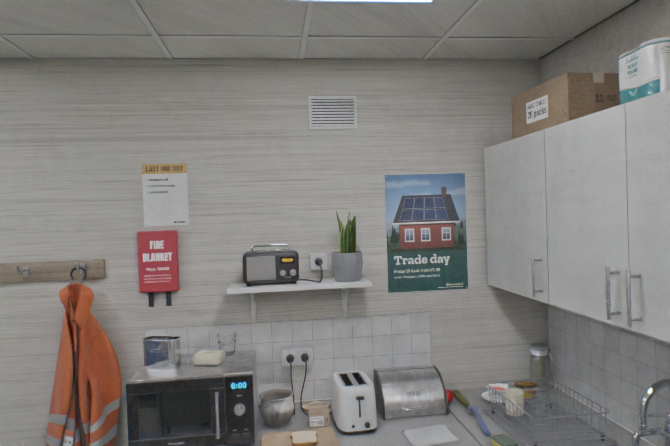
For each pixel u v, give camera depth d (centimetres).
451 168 259.6
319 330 251.7
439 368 260.0
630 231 154.6
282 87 249.1
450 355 260.6
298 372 250.7
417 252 257.6
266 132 248.4
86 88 238.4
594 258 172.5
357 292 254.6
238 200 247.2
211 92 245.1
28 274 234.5
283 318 250.4
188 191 244.4
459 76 259.6
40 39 211.9
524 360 265.3
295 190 250.4
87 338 227.4
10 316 235.5
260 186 248.4
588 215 175.0
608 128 163.0
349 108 252.2
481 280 262.1
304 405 241.8
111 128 239.9
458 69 259.5
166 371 210.9
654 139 143.6
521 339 265.0
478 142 261.1
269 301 249.5
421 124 257.5
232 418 202.3
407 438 204.9
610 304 159.8
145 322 242.7
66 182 237.8
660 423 188.8
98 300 240.0
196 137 244.5
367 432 212.7
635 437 171.8
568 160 185.6
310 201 251.3
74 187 238.2
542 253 206.0
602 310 169.3
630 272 155.3
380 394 229.1
